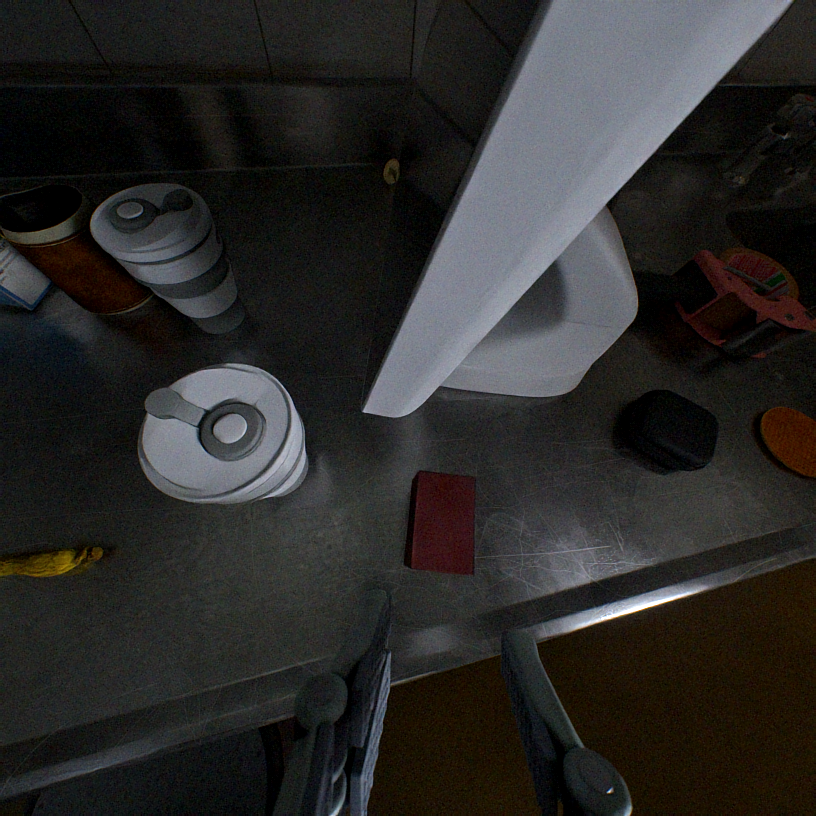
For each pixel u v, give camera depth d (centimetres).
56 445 29.0
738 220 56.0
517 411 34.2
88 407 30.8
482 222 7.7
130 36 36.6
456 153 8.2
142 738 21.0
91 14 34.7
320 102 42.5
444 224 8.0
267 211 44.5
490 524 29.0
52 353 32.9
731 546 29.8
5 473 27.7
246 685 22.9
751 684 100.1
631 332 40.2
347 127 45.7
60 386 31.4
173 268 25.3
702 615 107.3
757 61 52.2
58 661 22.8
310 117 43.8
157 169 45.6
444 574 27.0
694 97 5.7
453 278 9.4
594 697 95.7
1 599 24.0
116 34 36.3
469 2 10.7
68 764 20.2
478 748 88.8
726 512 31.2
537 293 31.3
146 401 17.1
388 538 27.9
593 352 30.4
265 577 25.9
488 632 25.1
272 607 25.1
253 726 21.7
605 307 26.7
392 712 90.7
